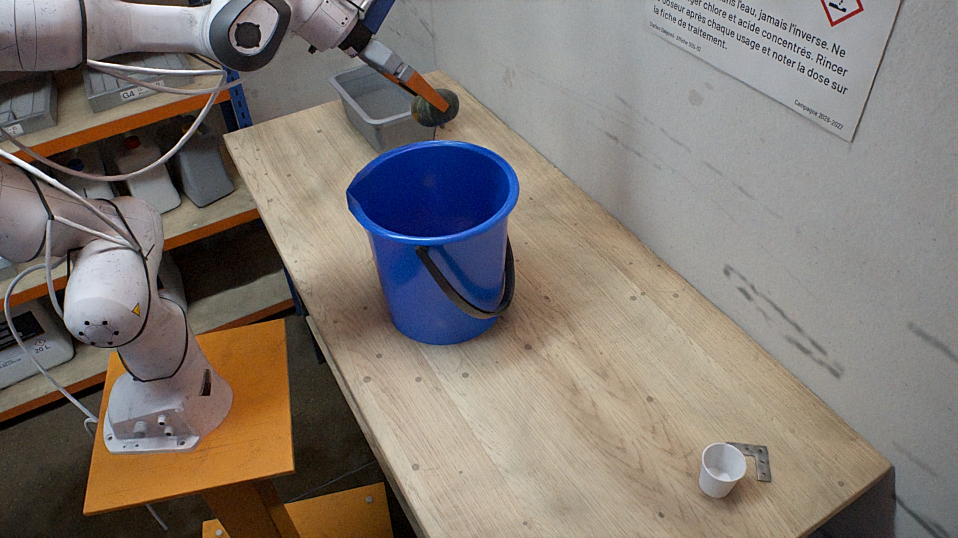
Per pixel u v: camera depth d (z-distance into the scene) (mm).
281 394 1154
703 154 1108
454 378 1118
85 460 2037
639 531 908
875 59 769
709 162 1102
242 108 1890
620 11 1161
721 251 1155
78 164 1857
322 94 2491
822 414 1030
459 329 1147
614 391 1084
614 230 1380
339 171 1579
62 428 2128
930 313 825
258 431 1099
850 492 930
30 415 2170
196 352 1046
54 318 2157
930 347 842
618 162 1336
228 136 1723
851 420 1013
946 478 883
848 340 966
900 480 961
